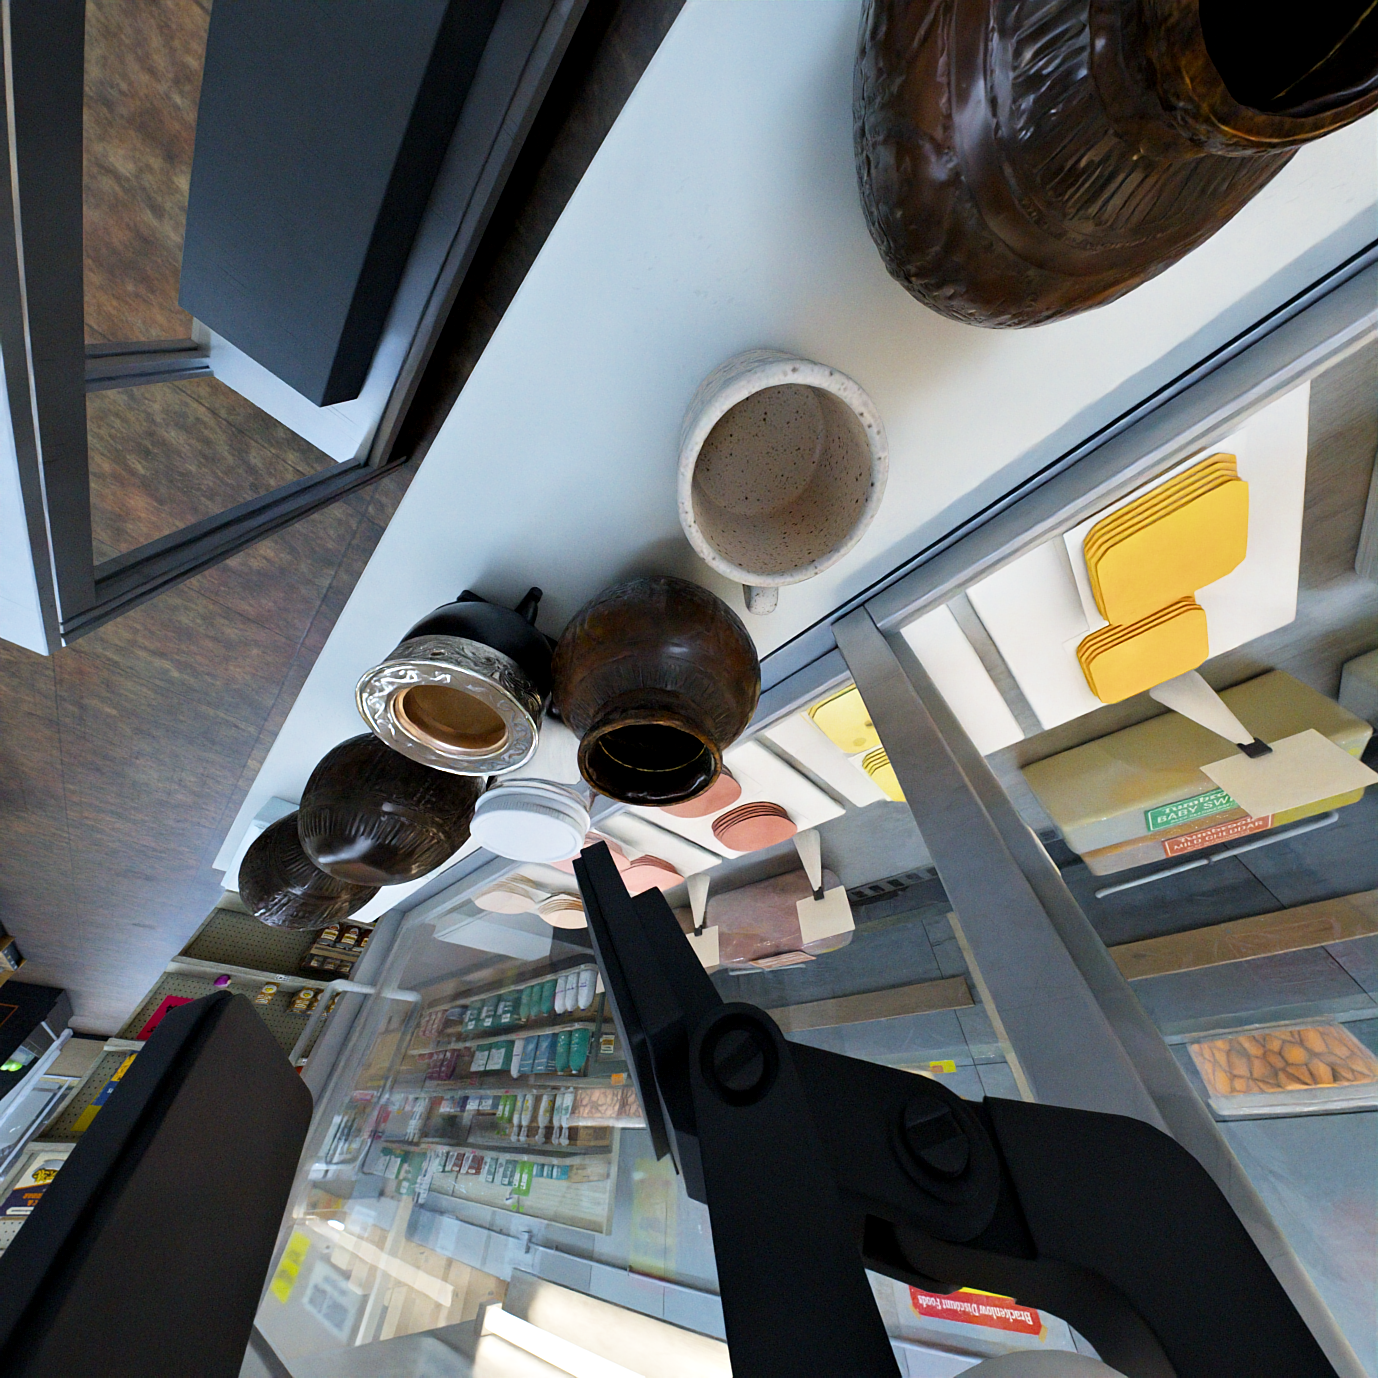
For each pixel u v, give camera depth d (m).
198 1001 0.055
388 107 0.451
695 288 0.180
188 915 3.059
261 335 0.586
